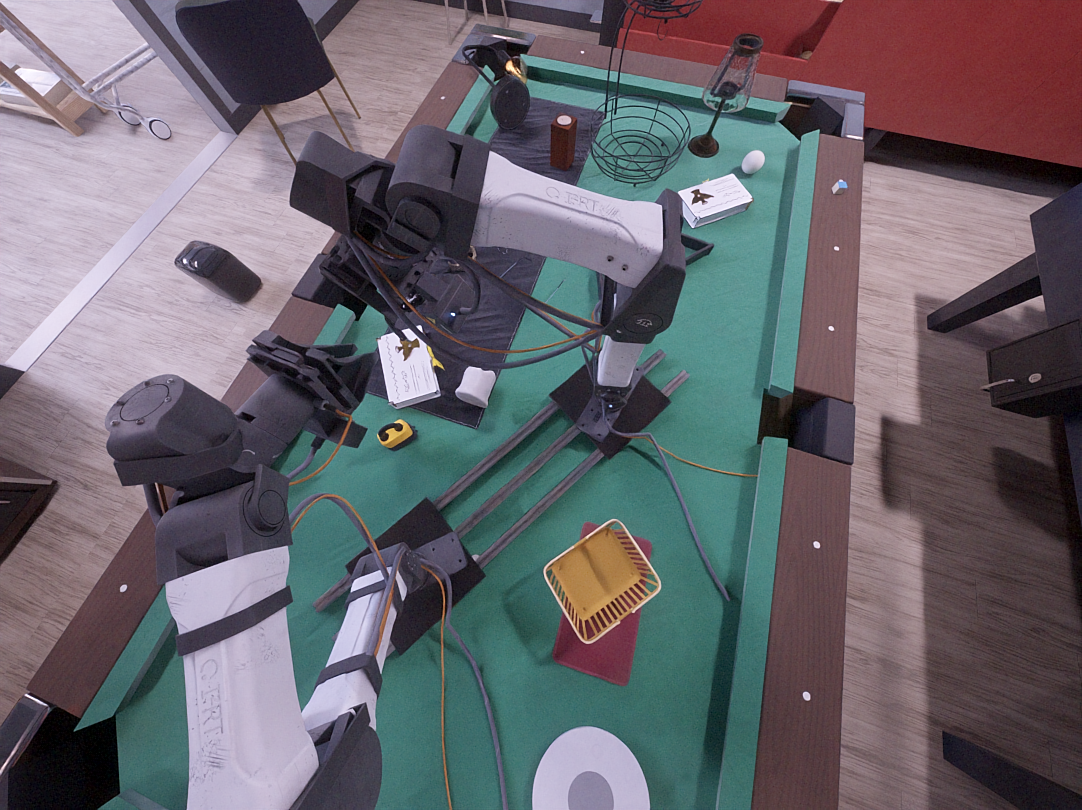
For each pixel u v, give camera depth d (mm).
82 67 2501
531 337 840
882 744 1160
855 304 809
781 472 684
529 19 2594
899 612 1286
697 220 917
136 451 249
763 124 1077
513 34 1188
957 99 1669
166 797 566
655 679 608
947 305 1610
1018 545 1354
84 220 2006
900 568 1334
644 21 1868
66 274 1877
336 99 2333
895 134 2131
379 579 487
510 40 1184
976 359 1621
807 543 640
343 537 694
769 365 804
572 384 768
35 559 1397
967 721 1176
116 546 1409
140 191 2076
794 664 579
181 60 1875
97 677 589
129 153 2189
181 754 584
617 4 1873
